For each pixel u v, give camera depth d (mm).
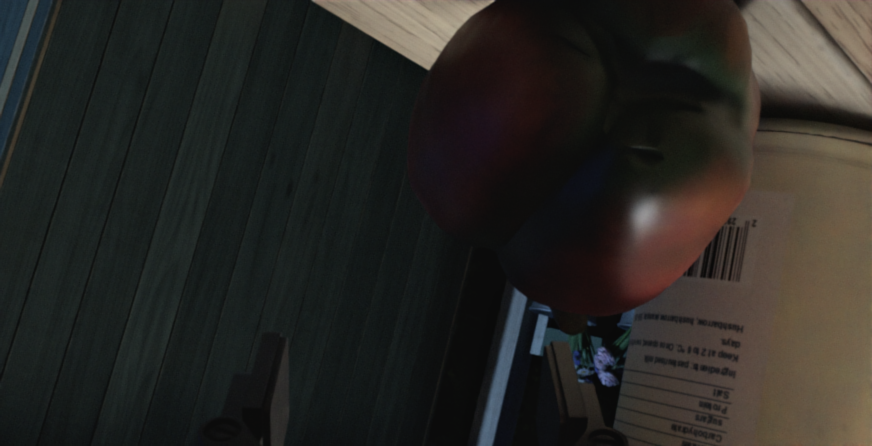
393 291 2759
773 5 215
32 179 1978
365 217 2658
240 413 261
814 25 223
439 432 3950
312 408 2571
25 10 2054
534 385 3261
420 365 2864
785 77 253
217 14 2267
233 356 2374
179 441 2280
